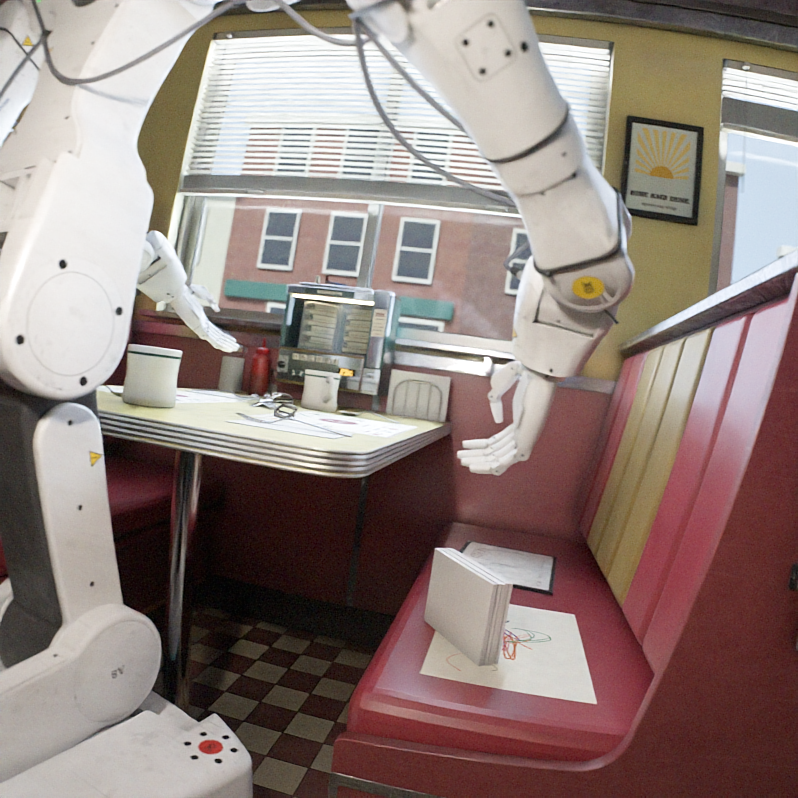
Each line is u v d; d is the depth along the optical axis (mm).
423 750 622
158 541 1522
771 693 555
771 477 553
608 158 1614
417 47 361
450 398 1706
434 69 374
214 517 1834
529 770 599
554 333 585
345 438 824
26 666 522
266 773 1064
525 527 1682
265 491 1803
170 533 930
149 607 1502
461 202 1699
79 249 509
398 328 1788
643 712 580
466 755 617
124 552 1365
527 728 634
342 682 1506
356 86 1744
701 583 567
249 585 1816
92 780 502
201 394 1335
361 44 410
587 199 453
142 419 708
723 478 647
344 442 771
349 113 1735
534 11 1609
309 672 1532
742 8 1486
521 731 631
